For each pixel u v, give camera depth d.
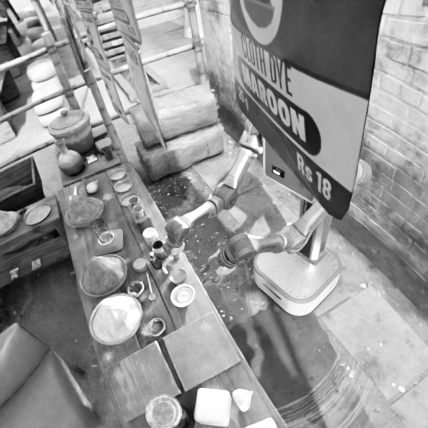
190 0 2.486
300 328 1.815
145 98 0.248
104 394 1.683
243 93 0.116
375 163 1.655
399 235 1.707
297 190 1.219
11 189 2.326
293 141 0.086
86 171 2.277
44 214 1.981
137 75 0.239
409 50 1.151
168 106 2.557
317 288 1.698
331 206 0.081
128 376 1.021
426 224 1.482
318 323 1.823
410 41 1.130
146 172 3.010
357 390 1.521
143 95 0.248
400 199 1.595
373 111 1.507
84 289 1.254
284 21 0.063
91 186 1.712
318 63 0.060
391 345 1.650
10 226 1.871
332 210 0.082
